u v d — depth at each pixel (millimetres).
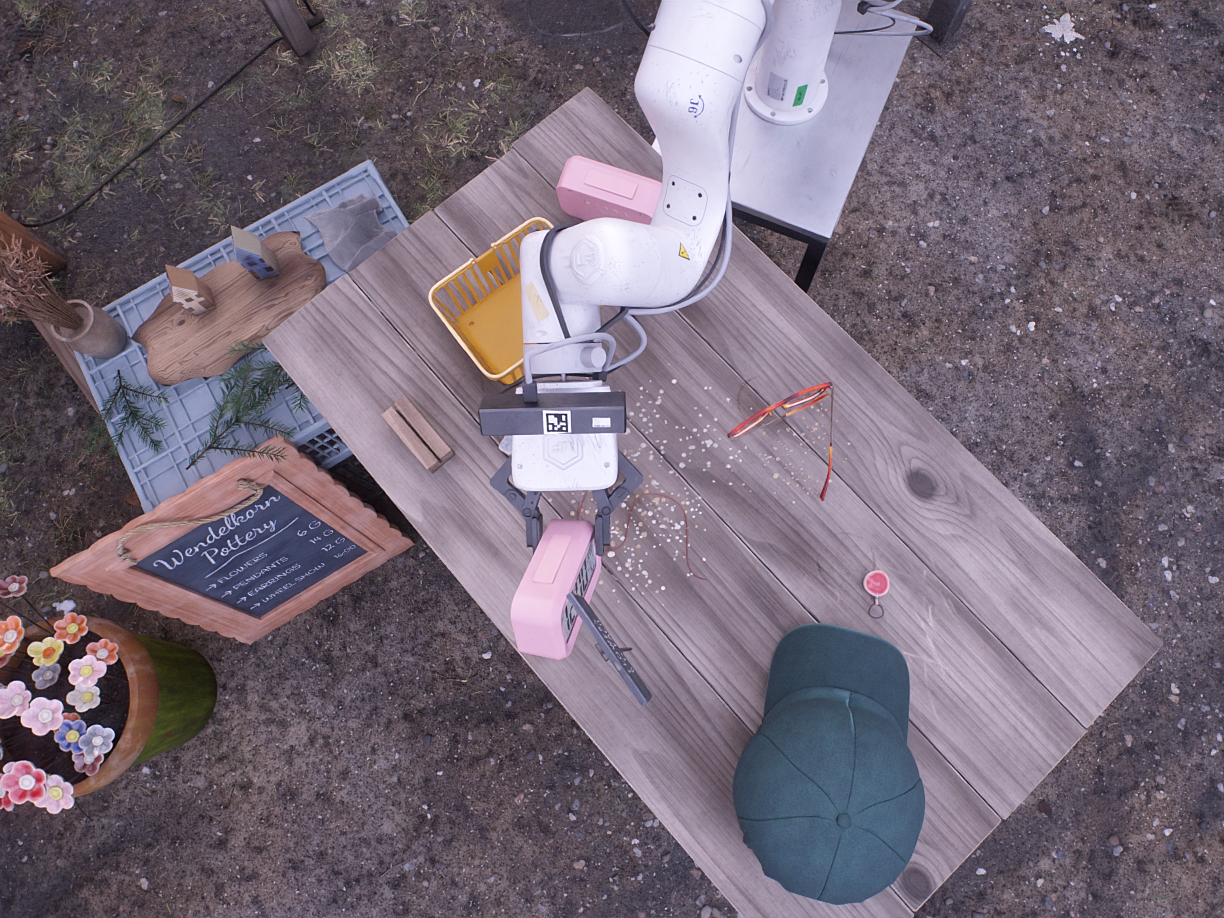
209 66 1981
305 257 1304
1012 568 890
